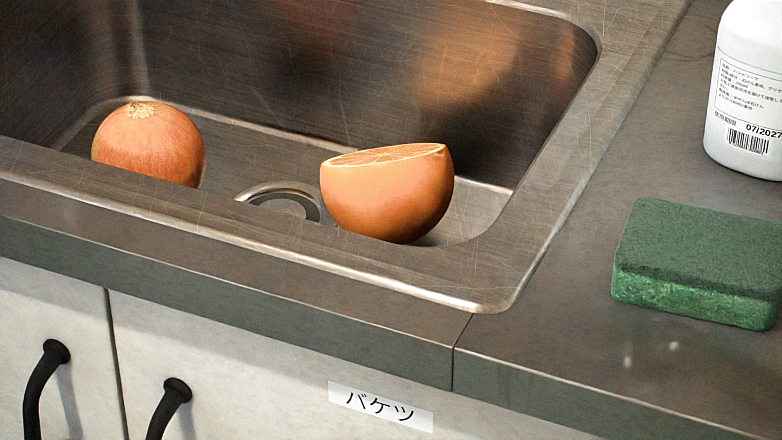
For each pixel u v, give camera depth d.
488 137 1.322
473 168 1.344
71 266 1.063
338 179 1.236
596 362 0.956
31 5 1.322
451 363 0.974
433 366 0.981
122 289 1.056
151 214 1.057
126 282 1.050
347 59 1.339
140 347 1.114
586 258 1.027
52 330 1.142
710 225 1.000
